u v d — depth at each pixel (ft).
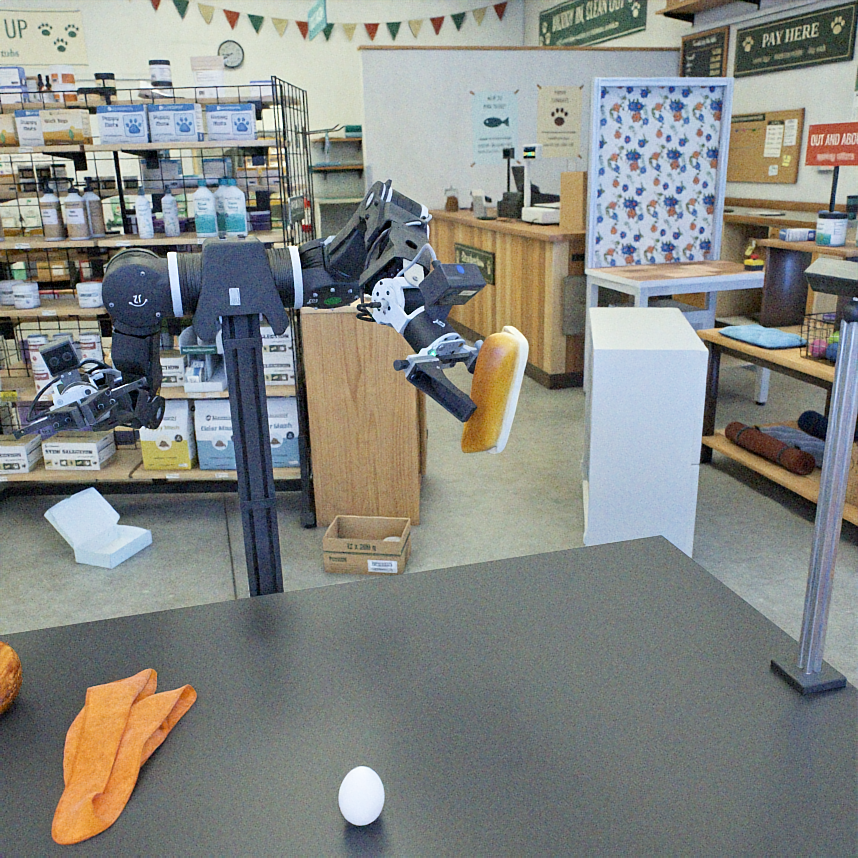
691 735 2.957
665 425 8.816
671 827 2.558
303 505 10.472
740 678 3.267
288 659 3.475
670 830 2.546
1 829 2.622
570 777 2.774
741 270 14.596
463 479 12.071
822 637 3.182
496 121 23.621
